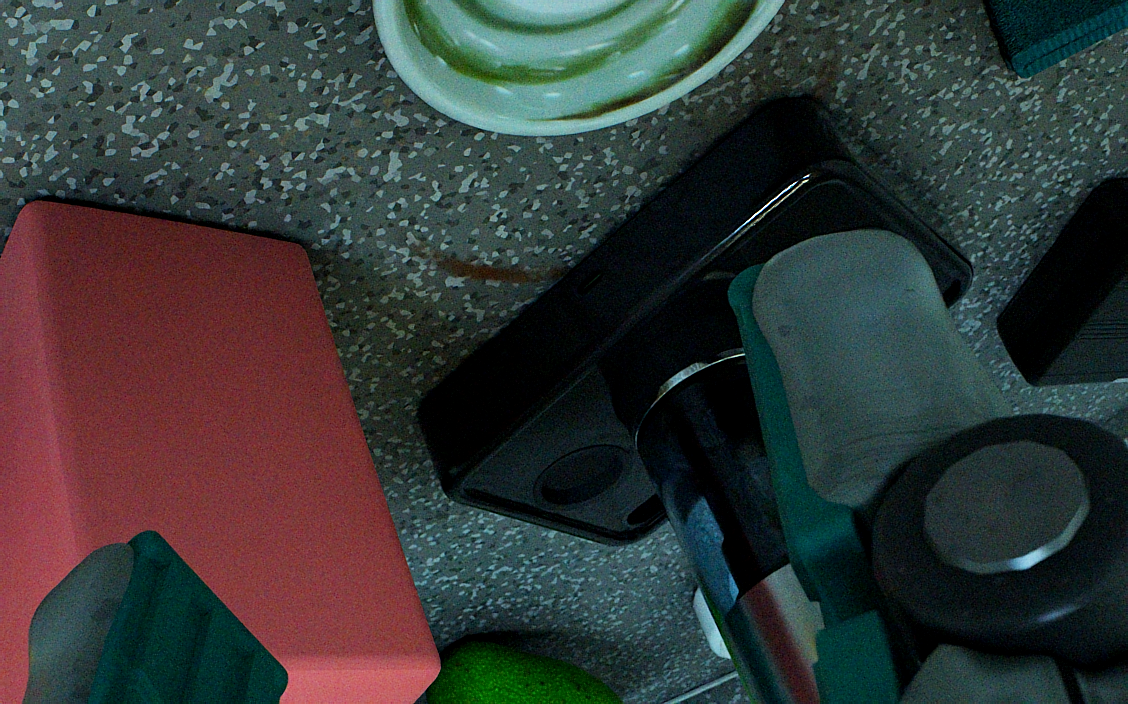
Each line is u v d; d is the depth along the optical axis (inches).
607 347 14.55
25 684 9.90
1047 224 17.91
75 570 4.03
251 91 10.89
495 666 21.11
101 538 9.36
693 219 14.00
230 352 11.25
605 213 14.36
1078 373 19.53
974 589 2.59
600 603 22.52
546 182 13.56
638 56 11.76
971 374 3.22
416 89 10.61
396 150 12.30
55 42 9.39
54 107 9.96
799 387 3.18
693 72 11.79
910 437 2.97
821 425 3.06
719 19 11.58
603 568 21.50
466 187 13.14
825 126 13.67
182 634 4.02
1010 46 13.77
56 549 9.39
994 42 14.22
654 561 22.00
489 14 10.85
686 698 27.46
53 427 9.64
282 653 9.95
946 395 3.05
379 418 15.84
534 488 16.52
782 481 3.05
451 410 15.57
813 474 2.99
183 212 11.75
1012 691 2.50
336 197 12.49
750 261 14.34
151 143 10.85
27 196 10.64
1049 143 16.29
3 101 9.61
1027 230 17.86
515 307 15.13
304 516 10.83
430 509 18.01
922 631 2.66
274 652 9.91
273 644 9.94
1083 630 2.56
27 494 9.93
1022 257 18.41
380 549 11.21
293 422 11.31
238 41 10.34
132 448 9.98
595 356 14.61
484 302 14.83
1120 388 23.31
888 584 2.70
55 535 9.41
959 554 2.63
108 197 11.14
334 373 11.99
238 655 4.30
